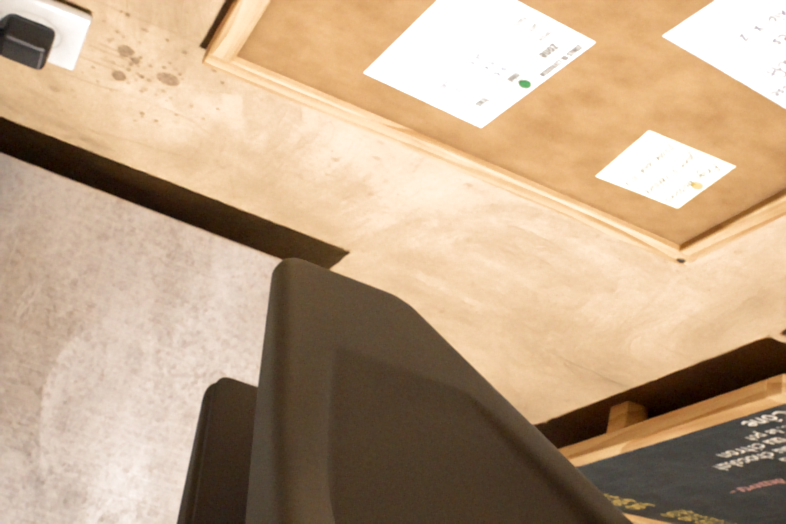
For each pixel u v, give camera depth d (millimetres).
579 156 896
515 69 809
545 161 914
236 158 1056
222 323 1061
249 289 1081
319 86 886
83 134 1077
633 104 816
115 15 883
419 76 843
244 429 107
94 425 987
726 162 855
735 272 1045
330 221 1133
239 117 988
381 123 905
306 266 100
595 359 1307
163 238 1062
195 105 985
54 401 979
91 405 991
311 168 1043
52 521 949
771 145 822
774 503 1537
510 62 803
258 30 834
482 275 1170
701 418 1201
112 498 975
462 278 1186
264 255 1097
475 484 88
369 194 1065
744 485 1465
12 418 961
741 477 1430
